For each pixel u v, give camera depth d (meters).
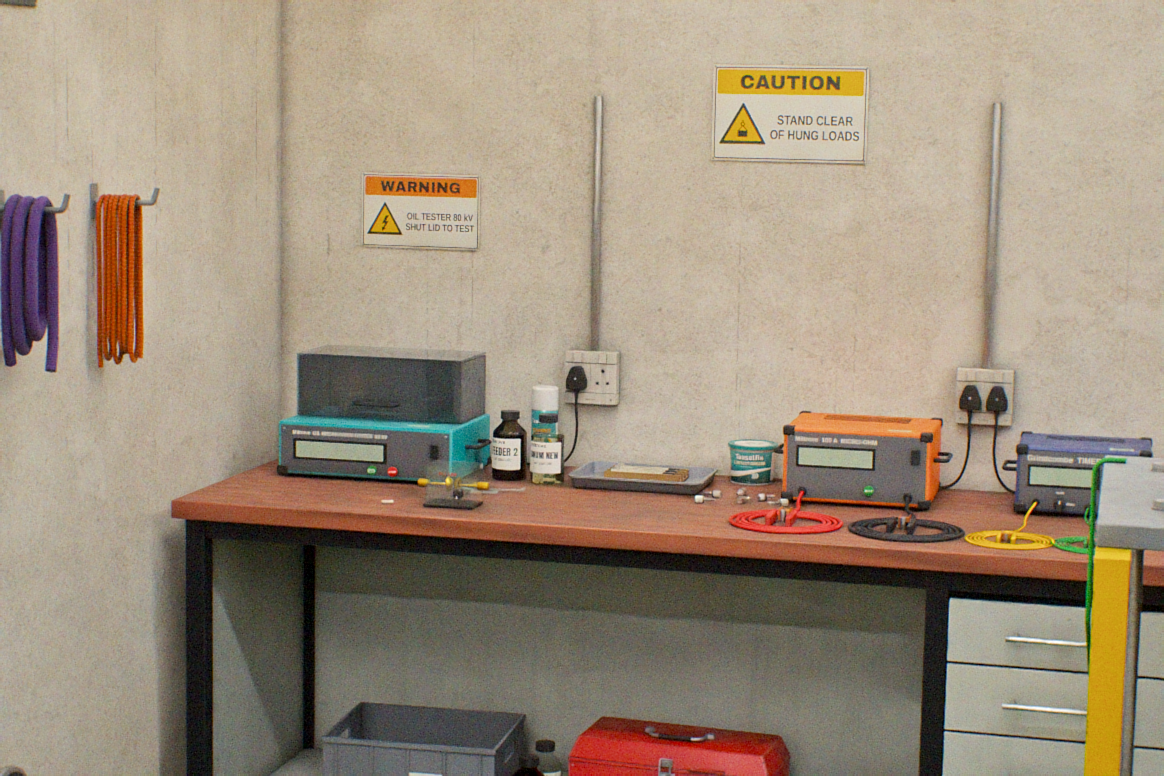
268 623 5.196
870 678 5.096
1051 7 4.879
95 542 4.504
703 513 4.688
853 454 4.772
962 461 5.046
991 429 5.021
